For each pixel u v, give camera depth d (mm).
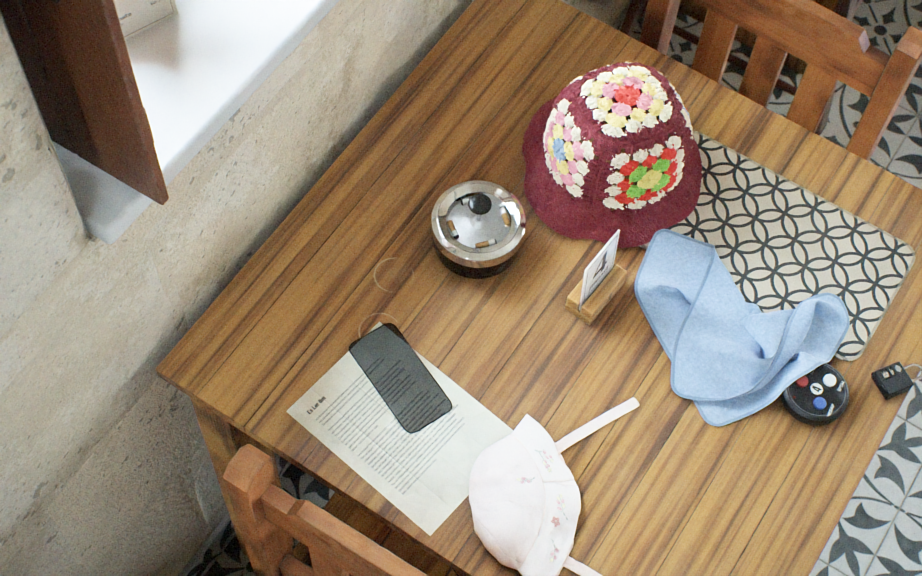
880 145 2849
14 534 1649
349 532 1473
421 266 1791
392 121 1902
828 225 1845
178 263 1657
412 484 1643
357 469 1649
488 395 1705
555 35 1989
